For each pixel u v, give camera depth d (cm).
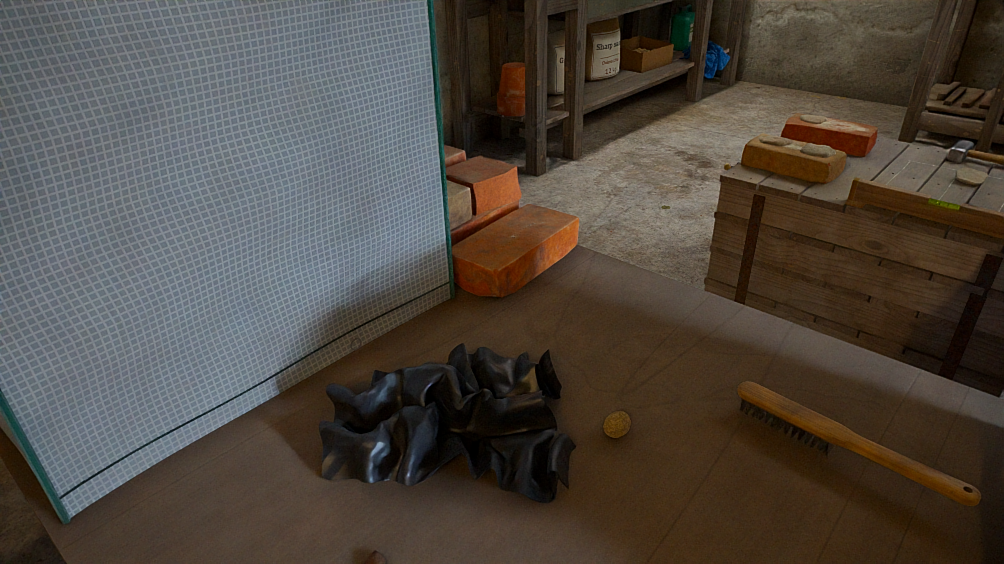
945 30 300.2
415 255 101.6
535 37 273.4
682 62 388.3
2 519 145.1
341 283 93.1
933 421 83.1
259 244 81.1
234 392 85.4
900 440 80.5
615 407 87.0
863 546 68.0
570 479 76.7
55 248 64.5
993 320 153.3
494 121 347.6
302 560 68.5
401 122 90.7
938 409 84.9
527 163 305.2
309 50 77.1
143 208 69.7
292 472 78.9
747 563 66.7
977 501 68.0
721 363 94.2
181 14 65.7
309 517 73.2
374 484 77.0
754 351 96.3
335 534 71.2
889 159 190.8
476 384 86.1
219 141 73.2
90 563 69.0
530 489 73.0
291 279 86.8
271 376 88.8
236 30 69.8
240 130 74.4
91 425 72.8
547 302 109.2
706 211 268.0
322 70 79.3
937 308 160.5
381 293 99.7
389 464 76.6
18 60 57.1
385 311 101.4
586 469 78.0
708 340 98.9
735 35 411.5
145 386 76.2
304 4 74.4
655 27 442.2
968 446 79.3
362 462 75.3
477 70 332.1
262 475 78.7
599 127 363.2
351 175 87.1
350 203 88.7
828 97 398.9
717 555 67.6
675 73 383.1
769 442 80.8
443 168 98.6
